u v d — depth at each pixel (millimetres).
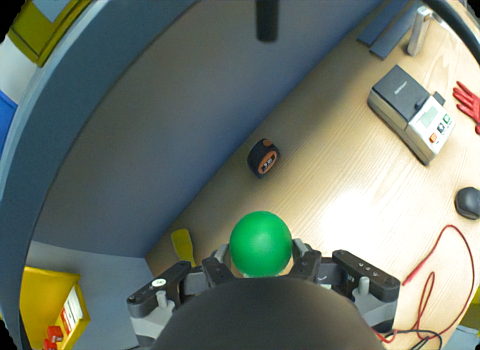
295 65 449
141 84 246
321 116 459
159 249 491
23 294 227
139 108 266
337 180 406
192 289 126
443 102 341
